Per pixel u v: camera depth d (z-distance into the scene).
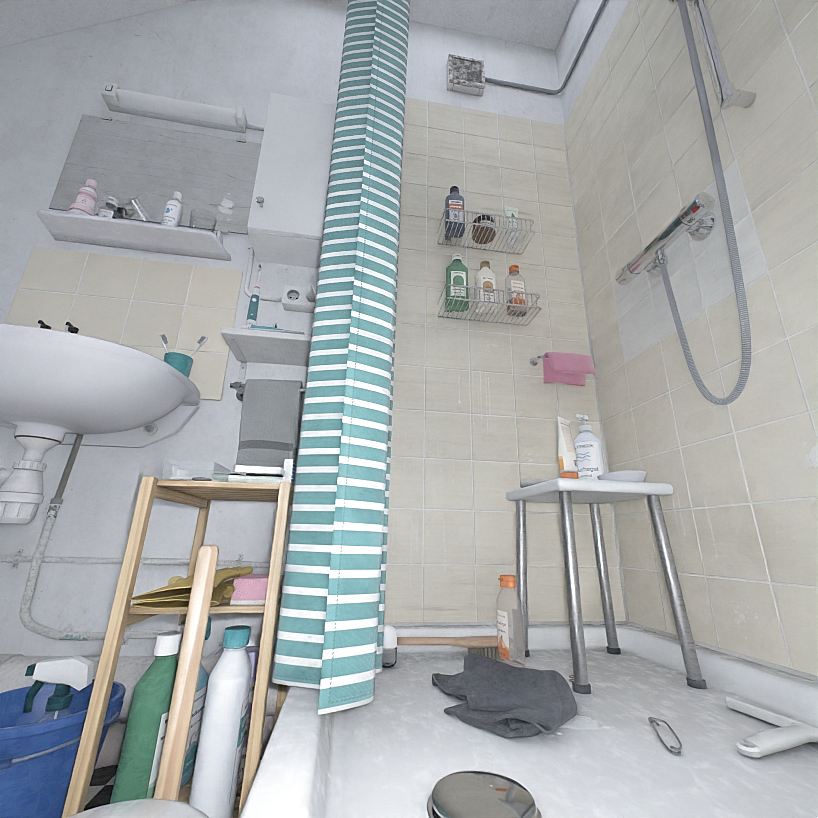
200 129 1.473
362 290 0.676
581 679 0.749
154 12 1.606
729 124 0.953
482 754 0.521
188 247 1.271
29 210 1.275
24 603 0.922
